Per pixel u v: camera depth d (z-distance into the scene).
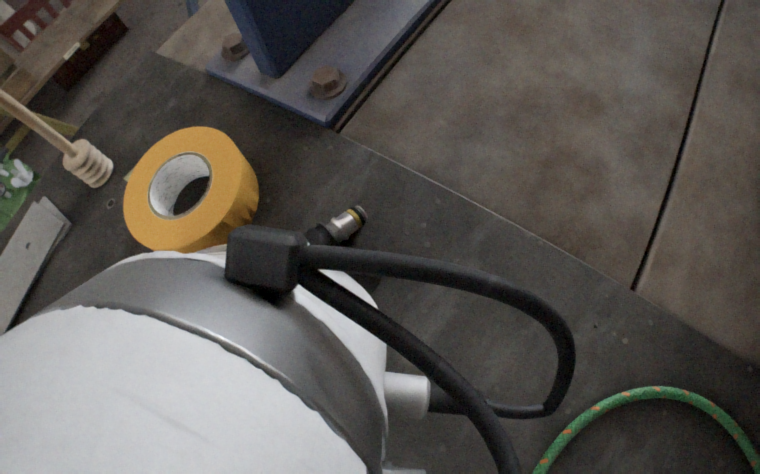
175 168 0.201
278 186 0.209
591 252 0.187
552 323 0.072
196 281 0.062
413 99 0.223
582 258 0.187
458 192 0.203
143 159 0.197
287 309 0.068
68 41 1.151
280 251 0.064
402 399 0.099
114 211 0.216
